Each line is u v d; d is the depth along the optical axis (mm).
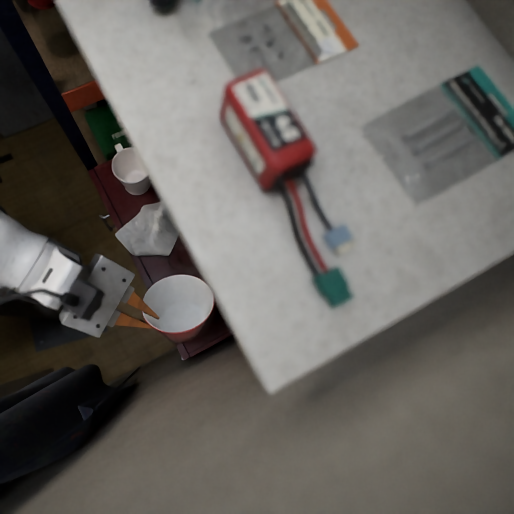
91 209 1768
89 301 280
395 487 108
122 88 214
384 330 267
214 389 370
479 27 237
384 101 221
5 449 384
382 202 206
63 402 580
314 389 223
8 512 315
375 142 214
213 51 223
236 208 201
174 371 729
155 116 211
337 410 178
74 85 542
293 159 174
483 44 234
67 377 711
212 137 210
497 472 94
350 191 207
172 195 201
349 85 222
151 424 363
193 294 553
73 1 226
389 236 202
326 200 205
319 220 202
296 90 220
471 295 243
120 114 210
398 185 209
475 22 238
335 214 203
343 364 240
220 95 216
